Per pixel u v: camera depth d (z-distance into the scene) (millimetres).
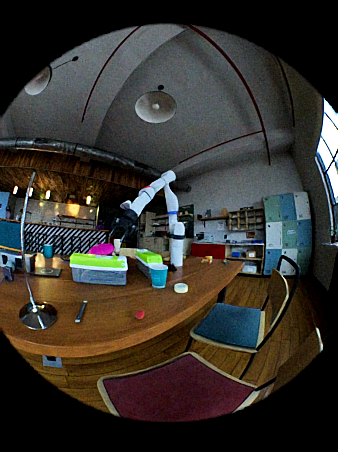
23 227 108
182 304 317
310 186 1043
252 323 364
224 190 3297
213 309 606
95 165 2797
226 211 3054
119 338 146
